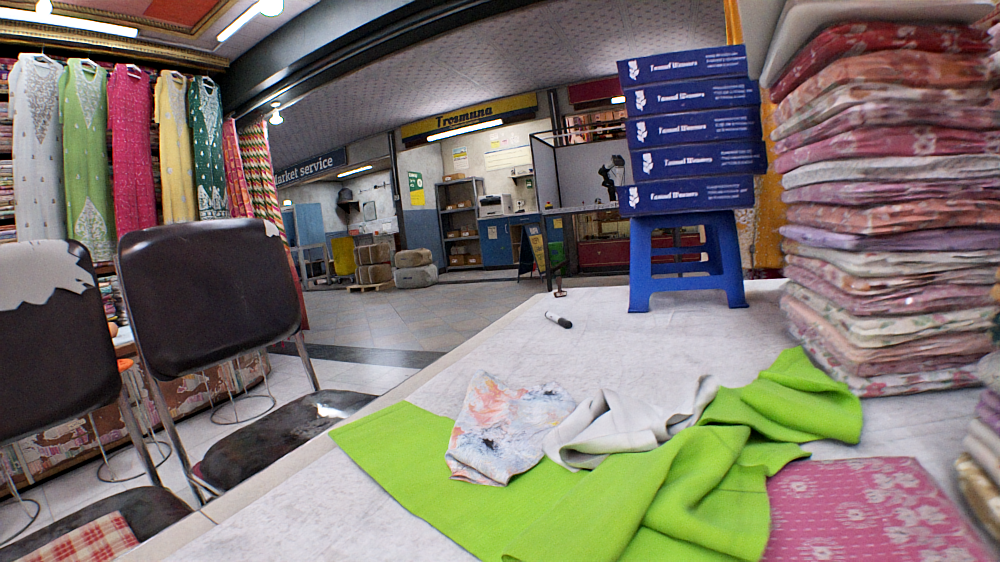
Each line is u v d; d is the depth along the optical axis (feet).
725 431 0.976
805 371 1.411
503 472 1.158
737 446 0.928
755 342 2.030
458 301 13.601
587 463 1.169
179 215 7.237
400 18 6.437
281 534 0.979
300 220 22.263
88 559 0.902
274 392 6.536
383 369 7.381
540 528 0.878
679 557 0.693
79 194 5.168
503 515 1.022
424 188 21.522
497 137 21.643
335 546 0.945
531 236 15.558
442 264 22.962
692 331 2.420
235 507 1.175
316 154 21.469
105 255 5.802
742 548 0.628
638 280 3.037
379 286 18.599
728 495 0.846
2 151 3.998
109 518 1.144
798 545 0.631
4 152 4.037
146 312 1.812
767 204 3.595
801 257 1.724
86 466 3.687
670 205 2.532
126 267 1.767
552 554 0.759
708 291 3.482
